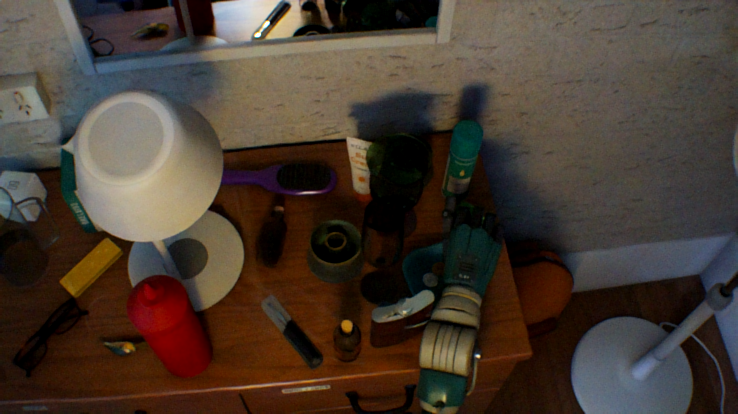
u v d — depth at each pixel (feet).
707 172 4.865
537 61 3.616
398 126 3.950
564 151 4.387
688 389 5.779
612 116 4.120
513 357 3.238
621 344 5.992
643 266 6.124
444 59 3.521
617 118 4.145
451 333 2.946
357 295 3.393
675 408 5.671
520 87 3.784
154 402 3.249
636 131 4.290
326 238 3.360
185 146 2.492
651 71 3.793
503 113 3.969
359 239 3.387
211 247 3.455
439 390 2.916
